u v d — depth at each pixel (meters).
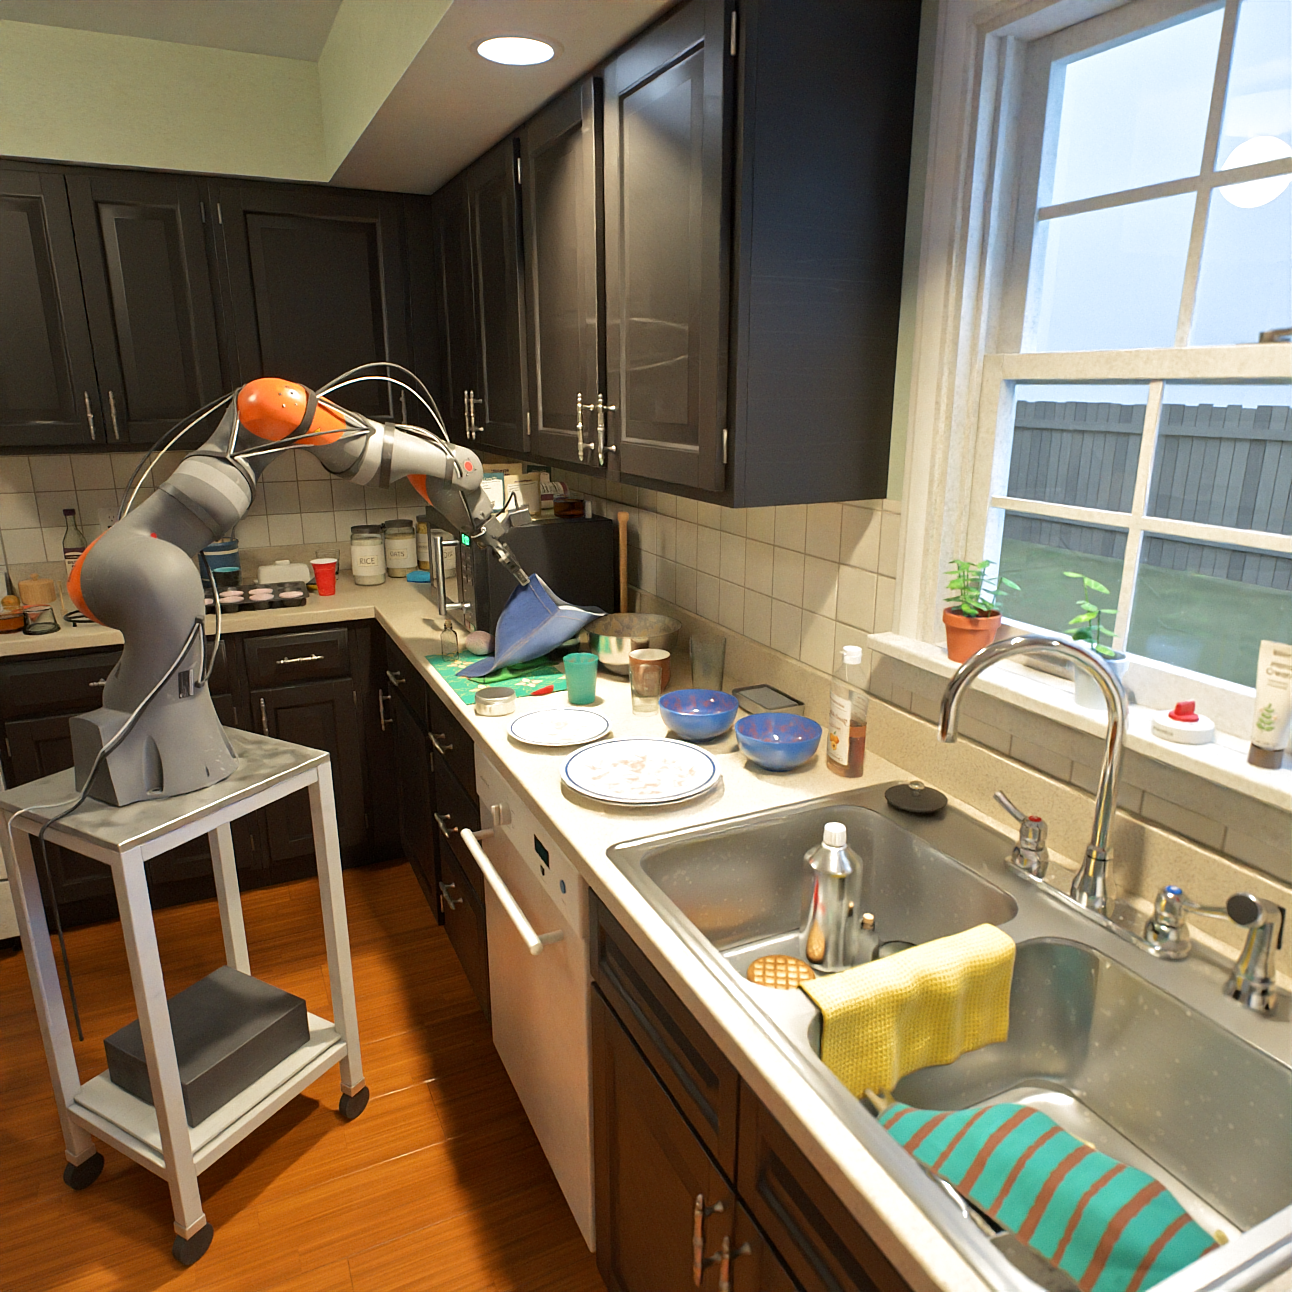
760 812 1.439
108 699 1.615
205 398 2.743
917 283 1.463
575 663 1.897
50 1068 1.790
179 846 2.753
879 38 1.368
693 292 1.464
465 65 1.718
